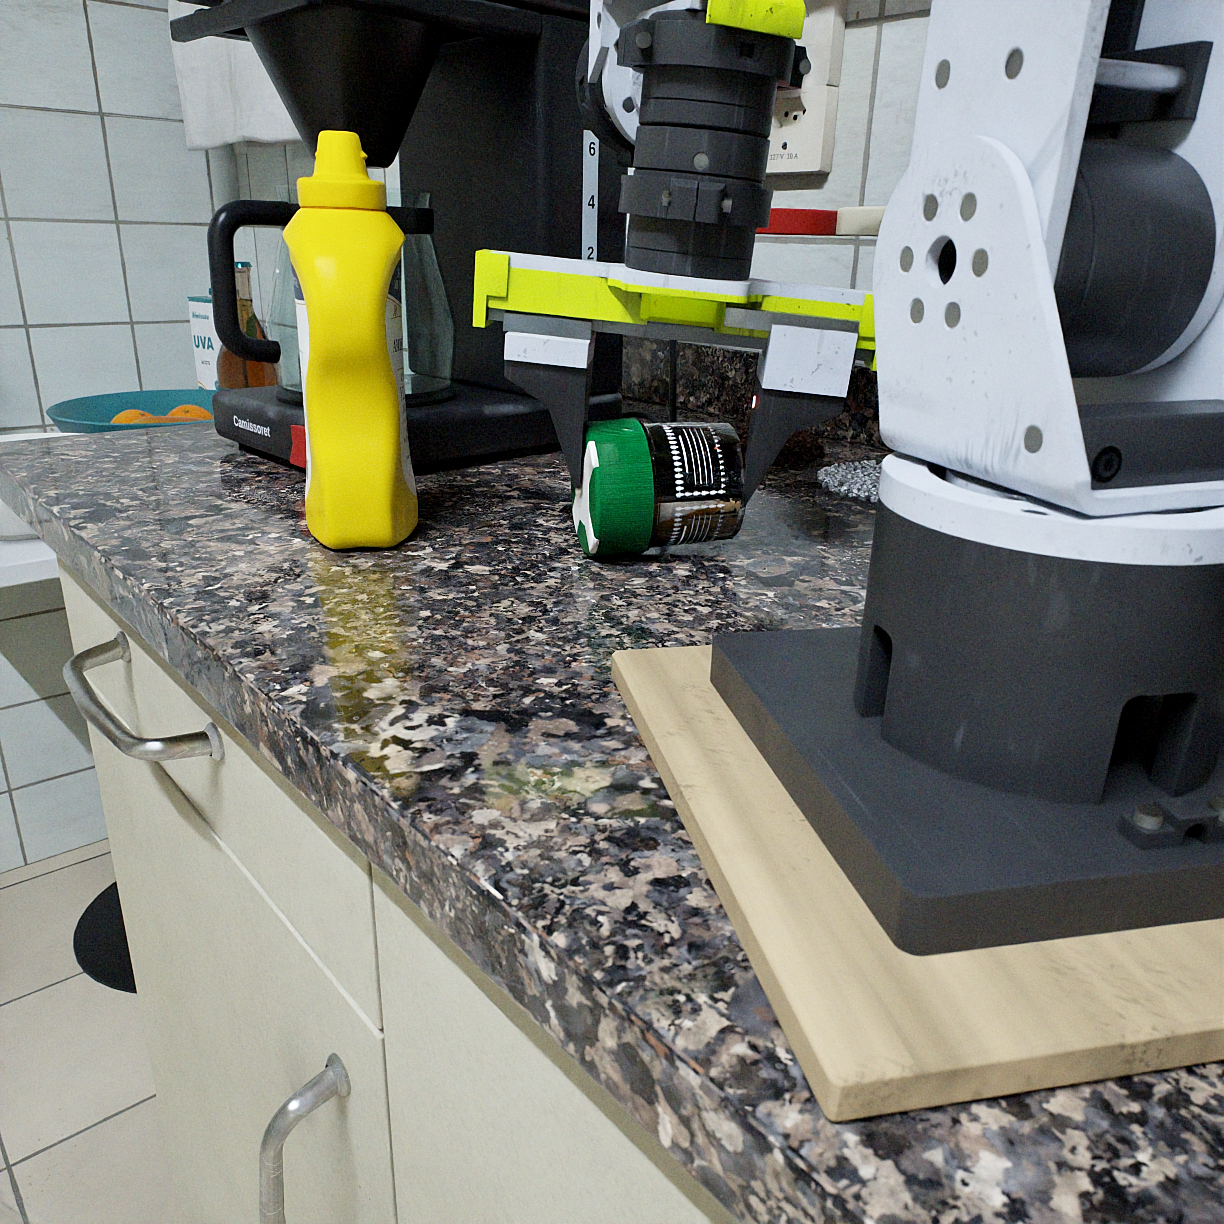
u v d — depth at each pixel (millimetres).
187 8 1394
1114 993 196
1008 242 219
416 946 373
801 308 435
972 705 236
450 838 261
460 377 758
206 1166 812
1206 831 218
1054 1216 163
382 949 400
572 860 253
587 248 687
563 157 652
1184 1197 167
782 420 448
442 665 364
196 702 533
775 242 826
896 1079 177
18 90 1402
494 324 715
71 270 1504
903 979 198
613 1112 287
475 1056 353
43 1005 1414
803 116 764
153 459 670
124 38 1466
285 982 518
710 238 410
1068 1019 189
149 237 1560
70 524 524
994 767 237
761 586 457
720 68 382
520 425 688
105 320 1554
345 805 301
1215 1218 164
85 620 711
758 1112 182
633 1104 210
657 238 413
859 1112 178
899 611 249
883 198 741
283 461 674
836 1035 184
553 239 665
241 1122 673
